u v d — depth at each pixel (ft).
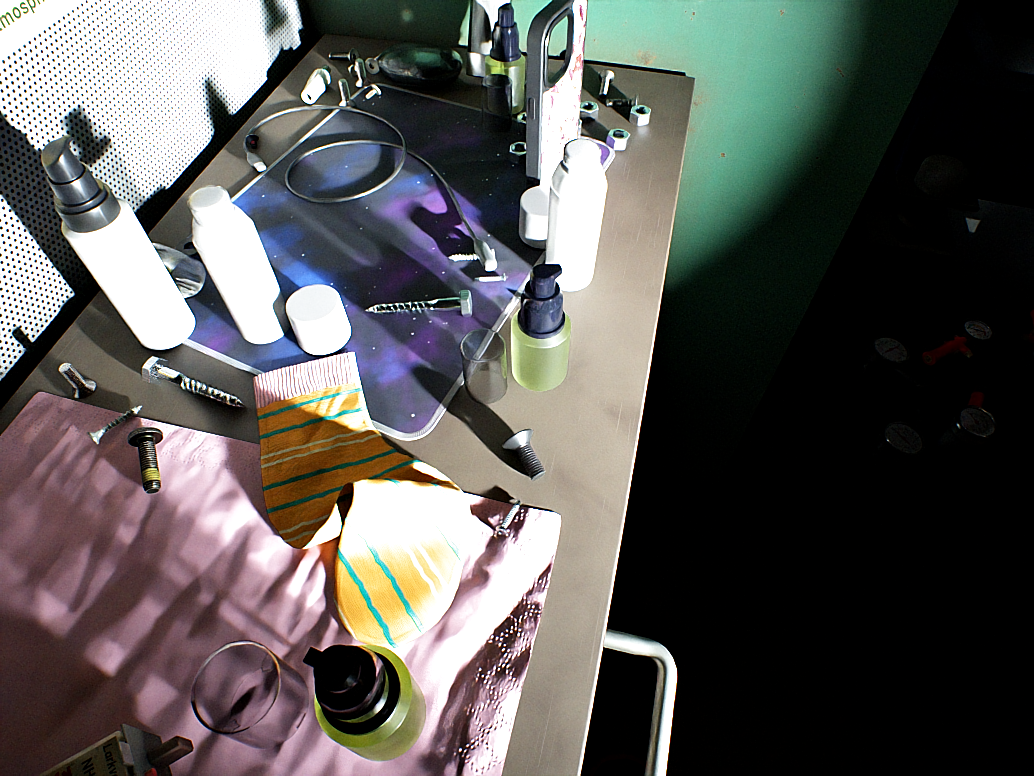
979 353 4.902
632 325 1.504
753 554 3.970
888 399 4.650
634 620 3.740
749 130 2.303
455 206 1.747
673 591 3.838
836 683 3.523
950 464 4.330
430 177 1.823
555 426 1.342
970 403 4.529
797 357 4.880
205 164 1.973
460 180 1.814
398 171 1.828
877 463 4.339
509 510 1.229
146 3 1.615
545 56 1.386
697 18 2.048
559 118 1.607
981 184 5.383
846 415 4.570
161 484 1.261
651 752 1.005
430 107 2.036
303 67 2.207
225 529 1.206
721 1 1.990
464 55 2.246
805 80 2.115
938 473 4.291
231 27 1.953
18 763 0.969
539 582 1.147
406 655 1.074
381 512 1.161
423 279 1.584
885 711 3.433
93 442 1.318
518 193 1.779
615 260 1.632
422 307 1.491
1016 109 4.837
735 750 3.335
